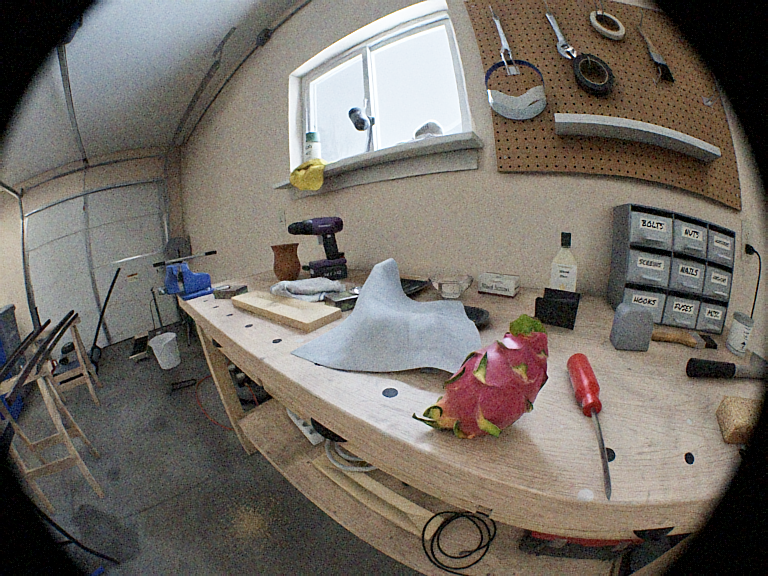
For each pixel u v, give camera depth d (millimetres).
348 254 1049
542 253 597
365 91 875
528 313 463
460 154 652
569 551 275
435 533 508
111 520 349
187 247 2785
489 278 588
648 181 343
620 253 388
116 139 1602
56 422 382
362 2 624
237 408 1016
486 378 178
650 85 197
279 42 981
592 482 113
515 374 169
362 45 797
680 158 228
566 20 263
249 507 764
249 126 1328
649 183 343
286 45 955
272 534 654
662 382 173
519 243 632
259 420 1029
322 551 607
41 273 1177
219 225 1948
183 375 1760
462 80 660
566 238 448
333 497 665
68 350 1287
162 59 865
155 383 1592
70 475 384
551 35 329
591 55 264
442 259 796
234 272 1919
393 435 213
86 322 1878
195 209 2416
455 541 473
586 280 532
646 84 206
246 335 448
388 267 505
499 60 466
